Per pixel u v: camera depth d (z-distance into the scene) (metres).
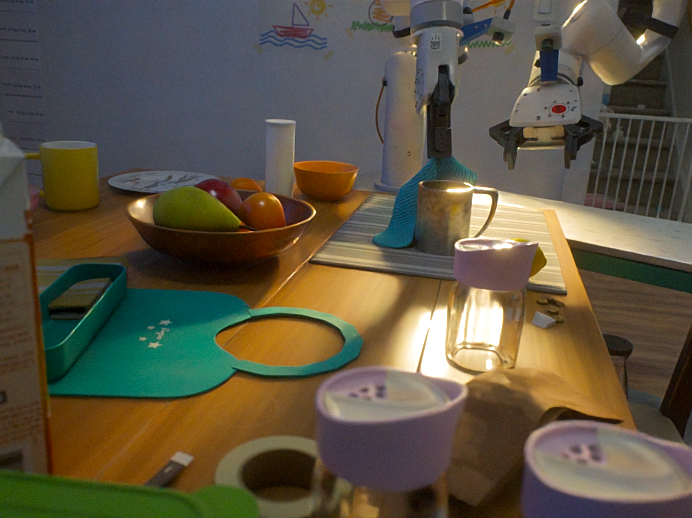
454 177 0.913
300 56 2.379
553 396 0.474
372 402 0.288
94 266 0.656
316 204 1.115
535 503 0.247
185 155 2.594
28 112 2.696
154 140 2.606
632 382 2.167
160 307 0.633
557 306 0.707
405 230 0.931
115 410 0.460
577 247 1.185
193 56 2.470
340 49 2.340
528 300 0.721
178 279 0.723
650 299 2.963
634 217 1.392
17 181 0.316
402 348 0.584
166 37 2.473
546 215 1.132
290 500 0.343
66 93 2.634
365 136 2.410
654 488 0.241
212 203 0.705
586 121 0.926
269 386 0.505
